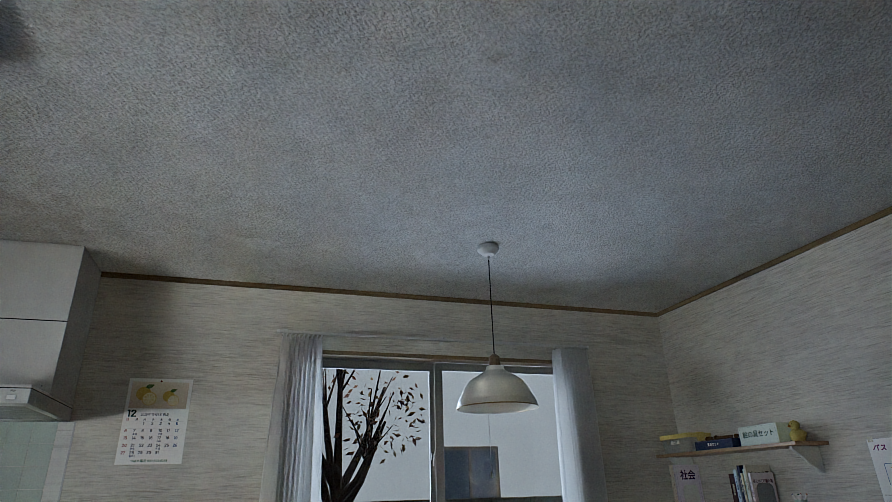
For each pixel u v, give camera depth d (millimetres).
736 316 3420
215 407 3025
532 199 2460
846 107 1916
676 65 1702
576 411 3516
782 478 3027
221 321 3195
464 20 1518
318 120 1904
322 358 3385
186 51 1598
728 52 1657
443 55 1637
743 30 1579
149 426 2899
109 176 2199
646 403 3816
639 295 3727
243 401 3077
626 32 1573
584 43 1608
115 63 1635
